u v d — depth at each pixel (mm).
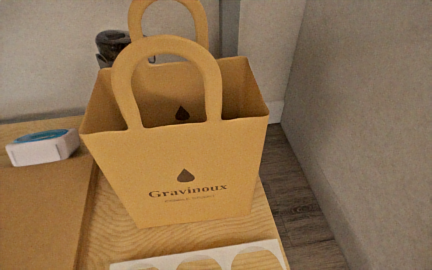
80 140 595
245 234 435
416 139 368
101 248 424
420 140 362
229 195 394
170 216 424
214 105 254
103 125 337
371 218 488
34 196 455
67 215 428
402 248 422
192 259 400
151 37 195
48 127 628
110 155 291
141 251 419
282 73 778
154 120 429
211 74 226
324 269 589
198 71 368
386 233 454
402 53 373
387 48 398
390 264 455
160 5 580
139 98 391
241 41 678
